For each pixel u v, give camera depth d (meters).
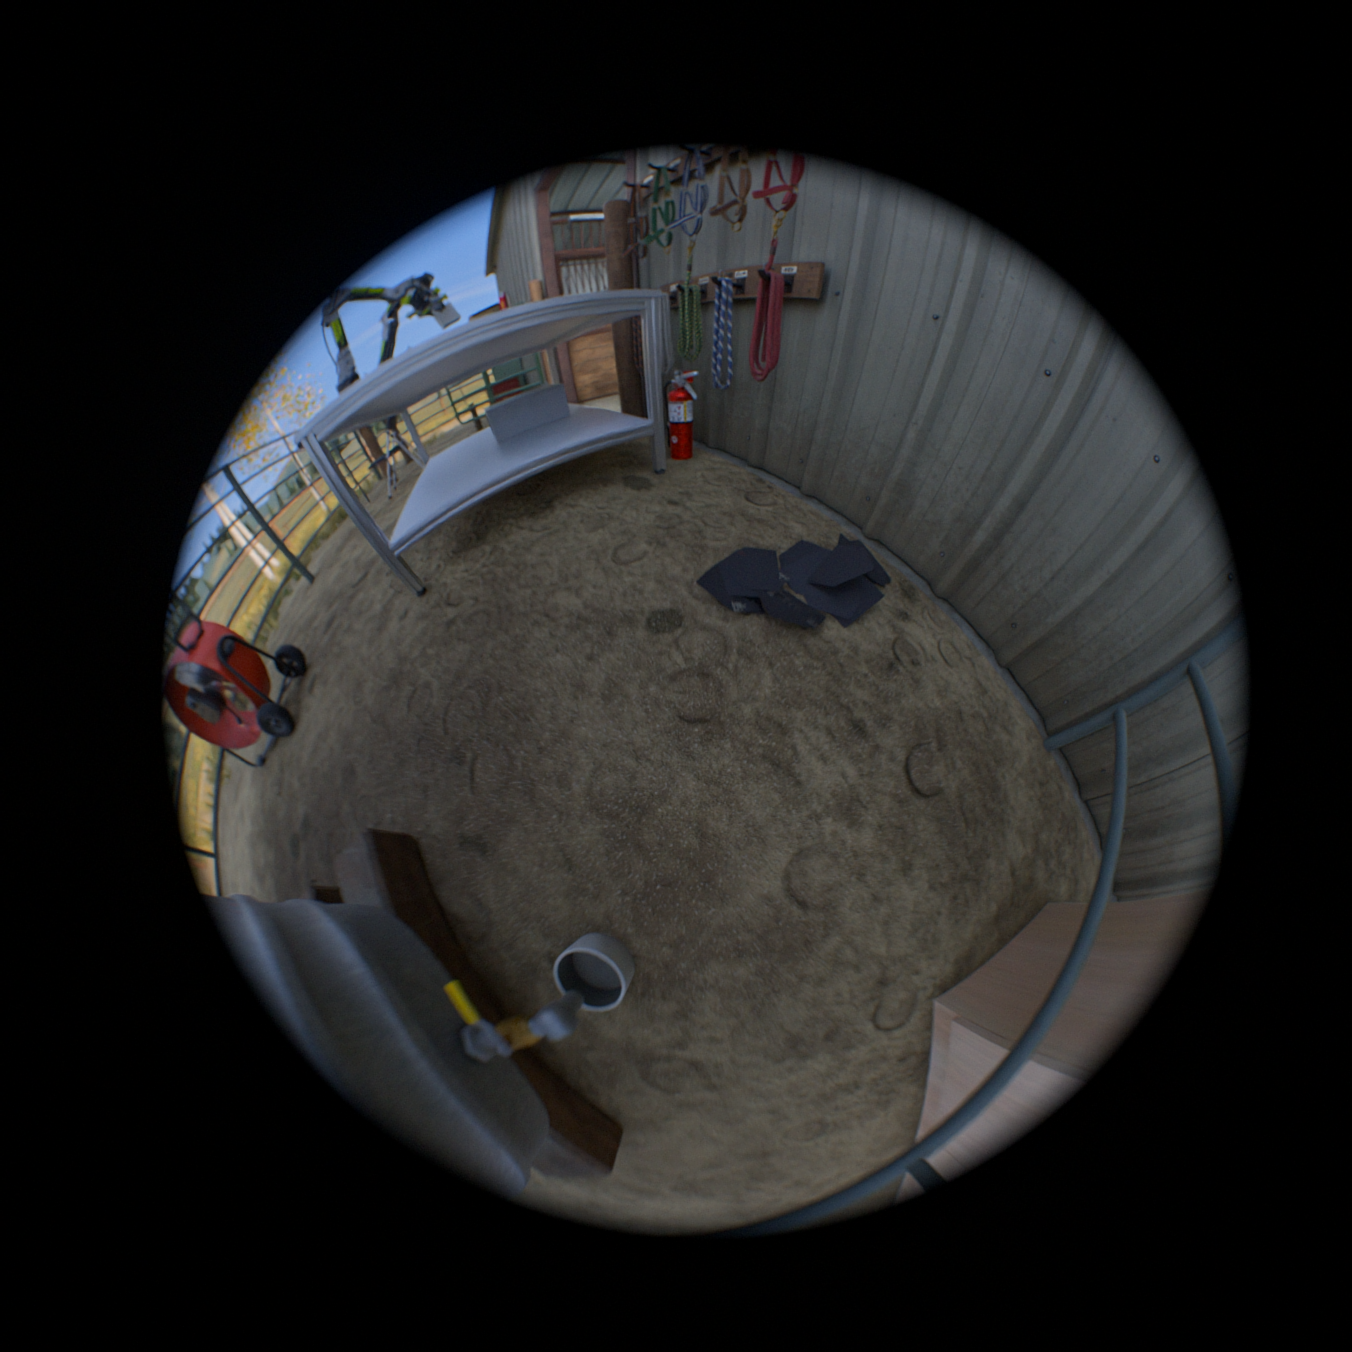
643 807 0.460
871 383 0.453
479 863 0.388
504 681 0.556
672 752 0.504
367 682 0.542
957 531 0.558
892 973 0.312
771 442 0.882
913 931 0.347
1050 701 0.491
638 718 0.529
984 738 0.517
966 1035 0.138
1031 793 0.445
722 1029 0.282
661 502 0.863
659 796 0.469
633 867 0.415
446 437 2.610
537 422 0.863
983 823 0.429
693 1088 0.209
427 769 0.455
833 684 0.570
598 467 1.035
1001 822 0.424
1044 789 0.445
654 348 0.520
